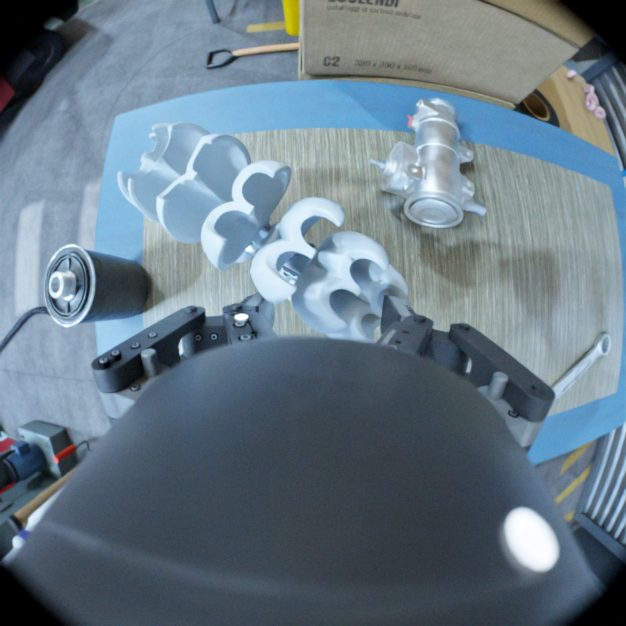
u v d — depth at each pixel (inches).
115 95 35.71
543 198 13.40
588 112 30.24
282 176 5.05
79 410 38.64
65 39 33.08
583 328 13.88
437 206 10.12
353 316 6.17
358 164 13.17
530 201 13.40
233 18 35.26
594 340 13.95
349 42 11.06
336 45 11.34
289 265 6.42
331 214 4.56
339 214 4.61
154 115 12.76
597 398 14.21
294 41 36.03
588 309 13.83
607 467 36.90
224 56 35.94
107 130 36.18
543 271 13.62
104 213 13.03
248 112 12.92
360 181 13.22
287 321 13.50
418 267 13.48
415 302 13.56
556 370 13.96
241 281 13.36
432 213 10.71
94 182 36.71
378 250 5.32
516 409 2.73
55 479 33.89
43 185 36.26
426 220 11.35
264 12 35.32
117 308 10.68
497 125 13.15
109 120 36.05
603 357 14.05
